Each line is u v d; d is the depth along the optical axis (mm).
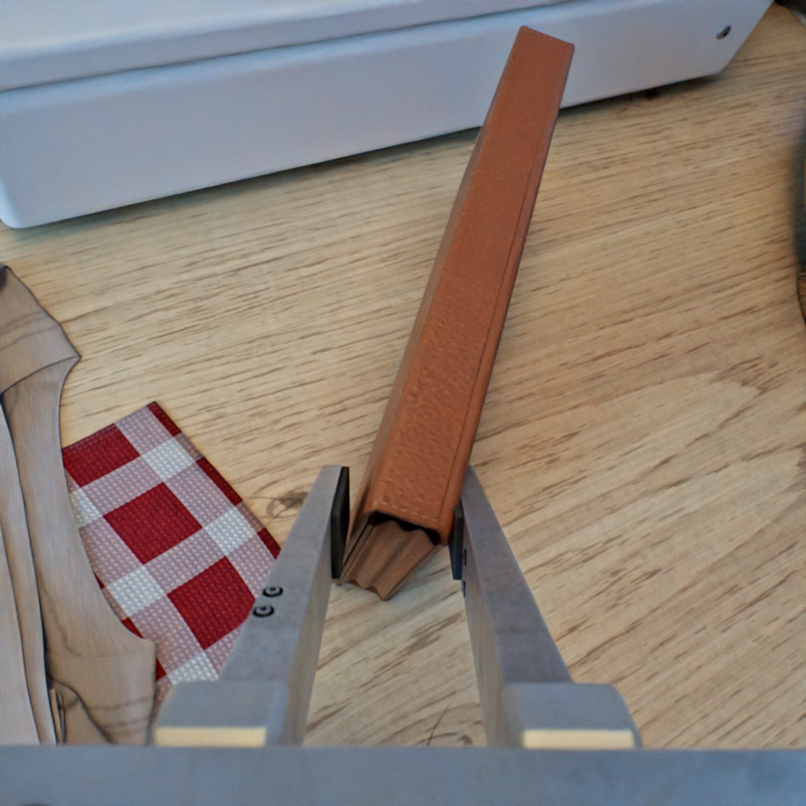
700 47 358
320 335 278
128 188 267
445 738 224
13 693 196
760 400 308
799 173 381
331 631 231
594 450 280
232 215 295
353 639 231
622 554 263
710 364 311
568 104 350
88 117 232
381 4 246
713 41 358
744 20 354
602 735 84
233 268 284
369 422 266
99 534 229
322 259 294
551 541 260
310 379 269
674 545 269
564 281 315
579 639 246
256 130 270
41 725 194
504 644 107
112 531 230
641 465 282
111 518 232
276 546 238
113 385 253
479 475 266
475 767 73
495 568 132
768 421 304
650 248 335
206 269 281
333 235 301
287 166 297
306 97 267
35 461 234
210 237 288
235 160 279
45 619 214
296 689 106
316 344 276
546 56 241
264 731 84
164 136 253
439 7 258
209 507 240
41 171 242
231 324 273
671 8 320
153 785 70
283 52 247
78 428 243
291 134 281
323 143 294
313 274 290
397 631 235
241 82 247
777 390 312
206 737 84
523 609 117
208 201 296
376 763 73
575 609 250
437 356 180
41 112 222
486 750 75
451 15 264
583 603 252
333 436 261
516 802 69
